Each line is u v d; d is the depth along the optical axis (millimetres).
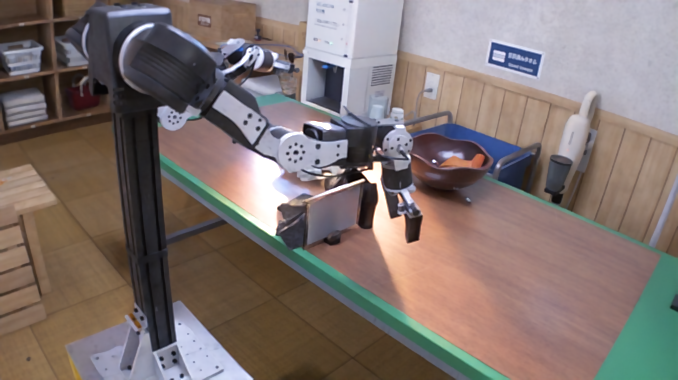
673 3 1470
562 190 1793
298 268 1095
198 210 2635
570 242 1214
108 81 704
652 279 1087
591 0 1675
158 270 925
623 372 803
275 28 2956
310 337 1860
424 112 2362
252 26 2970
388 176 910
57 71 3241
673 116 1580
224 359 1102
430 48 2238
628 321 937
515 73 1981
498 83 2041
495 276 1051
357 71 2117
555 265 1110
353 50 2048
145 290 921
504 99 2049
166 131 1633
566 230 1270
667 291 1044
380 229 1187
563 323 921
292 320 1937
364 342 1863
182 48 608
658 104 1608
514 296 990
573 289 1027
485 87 2097
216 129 1690
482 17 2012
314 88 2343
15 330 1660
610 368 812
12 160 2957
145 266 911
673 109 1574
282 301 2035
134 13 689
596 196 1871
